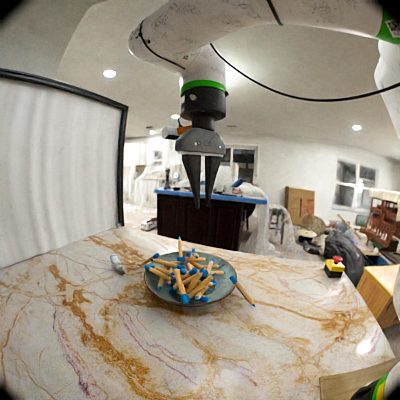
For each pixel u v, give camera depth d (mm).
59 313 247
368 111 1222
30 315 189
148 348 237
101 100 645
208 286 420
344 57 625
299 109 2096
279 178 4073
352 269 1221
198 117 296
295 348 218
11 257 325
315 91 1418
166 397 130
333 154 3384
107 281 439
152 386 149
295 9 56
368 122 1497
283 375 159
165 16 111
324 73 1000
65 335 195
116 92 1911
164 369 191
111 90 1817
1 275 238
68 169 595
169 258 585
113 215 932
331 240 1852
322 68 937
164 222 1786
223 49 1077
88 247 636
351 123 1840
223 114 297
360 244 2220
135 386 141
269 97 1963
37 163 439
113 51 979
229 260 655
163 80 1730
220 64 251
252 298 417
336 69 843
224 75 268
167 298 389
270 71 1313
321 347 195
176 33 135
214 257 596
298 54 886
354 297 314
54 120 463
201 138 303
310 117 2269
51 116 439
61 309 263
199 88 257
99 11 420
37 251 459
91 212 763
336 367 125
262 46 931
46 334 169
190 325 318
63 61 841
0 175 277
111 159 857
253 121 3190
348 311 269
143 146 5149
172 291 415
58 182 558
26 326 152
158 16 114
